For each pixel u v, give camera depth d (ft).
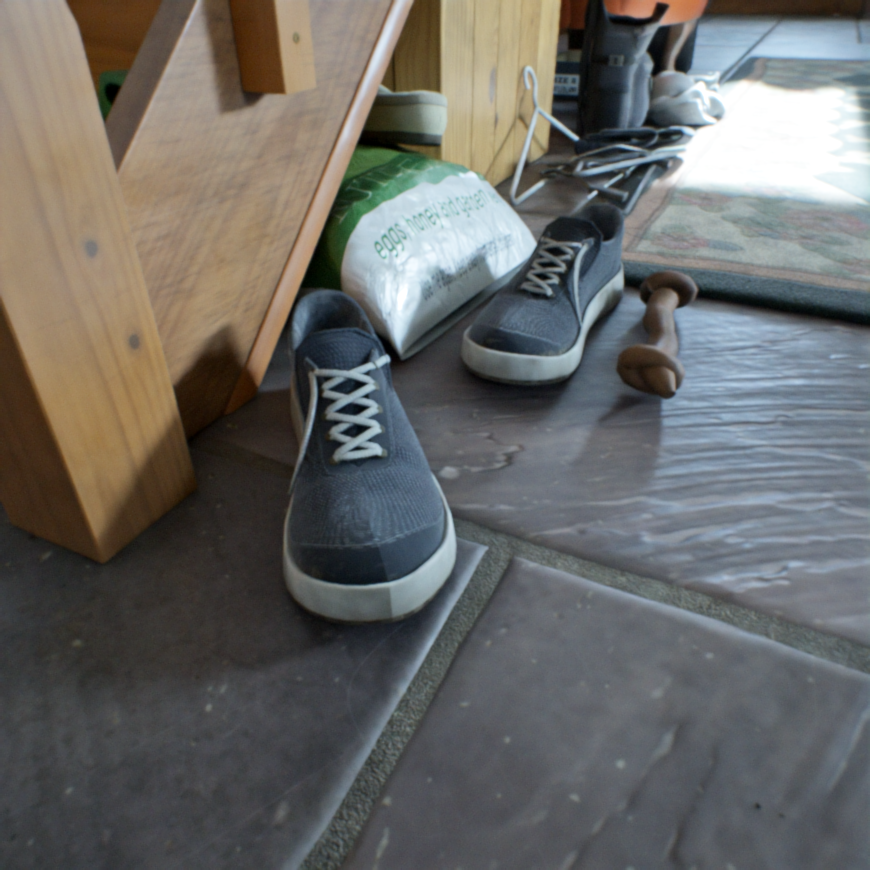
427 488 1.458
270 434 1.902
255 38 1.646
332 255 2.176
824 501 1.665
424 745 1.152
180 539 1.556
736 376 2.163
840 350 2.303
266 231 1.949
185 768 1.118
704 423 1.945
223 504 1.656
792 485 1.716
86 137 1.211
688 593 1.432
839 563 1.495
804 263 2.838
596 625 1.357
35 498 1.472
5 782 1.104
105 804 1.074
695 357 2.268
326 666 1.274
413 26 3.006
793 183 3.843
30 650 1.312
